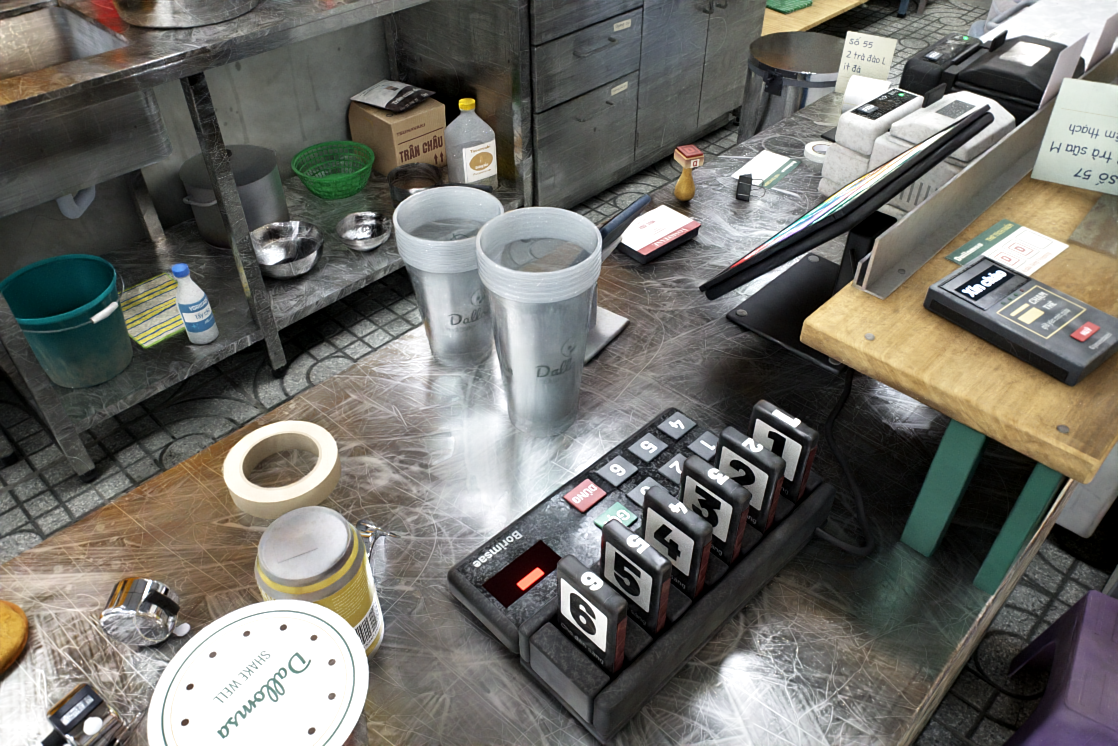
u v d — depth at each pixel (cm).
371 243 226.1
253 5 176.2
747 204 102.6
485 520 66.4
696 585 55.1
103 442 200.9
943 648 57.9
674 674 55.6
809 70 211.4
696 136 313.7
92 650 58.1
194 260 228.4
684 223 96.6
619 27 246.7
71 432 181.7
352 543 51.2
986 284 59.7
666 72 273.3
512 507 67.4
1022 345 55.9
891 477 69.5
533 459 71.2
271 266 212.0
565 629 53.7
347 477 69.8
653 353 81.6
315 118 263.7
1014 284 59.8
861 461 70.9
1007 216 70.6
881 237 60.0
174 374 194.0
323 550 50.6
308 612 41.8
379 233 236.0
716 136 320.3
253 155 229.7
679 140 306.7
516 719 54.3
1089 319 56.7
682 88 284.0
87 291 195.8
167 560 63.7
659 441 68.4
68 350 181.3
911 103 98.3
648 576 50.7
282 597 49.3
